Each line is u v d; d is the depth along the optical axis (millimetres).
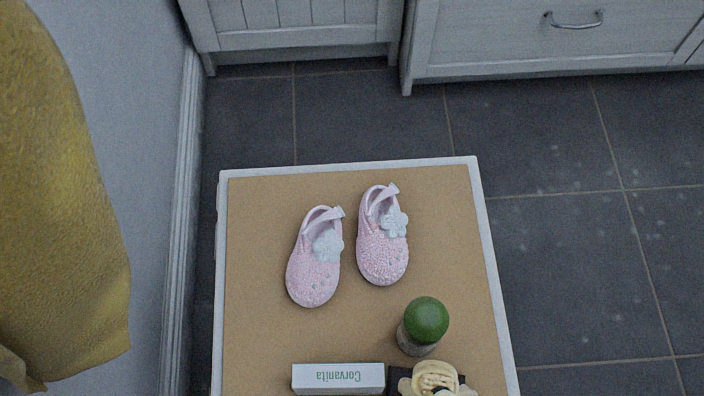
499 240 1089
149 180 881
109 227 351
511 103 1228
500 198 1130
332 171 652
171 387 890
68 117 293
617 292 1041
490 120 1210
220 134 1203
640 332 1008
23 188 266
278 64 1283
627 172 1150
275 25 1119
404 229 577
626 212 1111
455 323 567
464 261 596
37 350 373
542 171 1154
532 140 1186
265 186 638
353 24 1129
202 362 995
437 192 631
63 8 619
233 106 1234
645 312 1023
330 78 1264
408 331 484
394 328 566
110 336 443
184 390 945
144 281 831
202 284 1058
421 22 1004
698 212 1109
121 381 720
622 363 984
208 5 1060
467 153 1175
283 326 568
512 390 544
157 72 954
